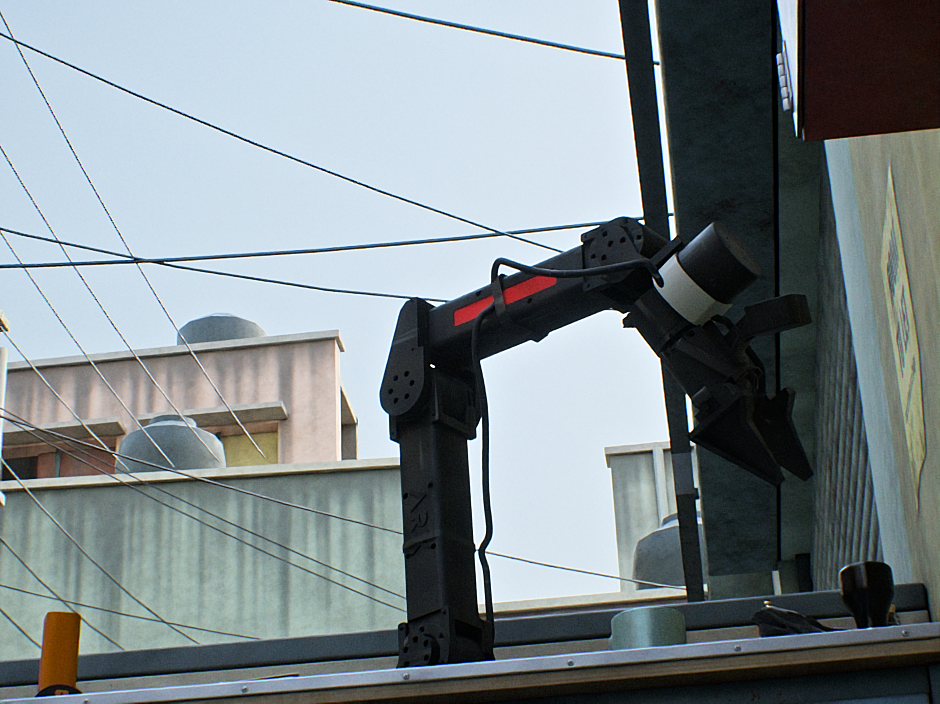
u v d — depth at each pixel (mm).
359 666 2130
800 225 4352
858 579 1673
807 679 1530
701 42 3781
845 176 2557
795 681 1530
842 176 2599
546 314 1939
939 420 1854
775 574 6204
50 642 1816
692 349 1812
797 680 1531
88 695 1569
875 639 1510
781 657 1515
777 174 4177
